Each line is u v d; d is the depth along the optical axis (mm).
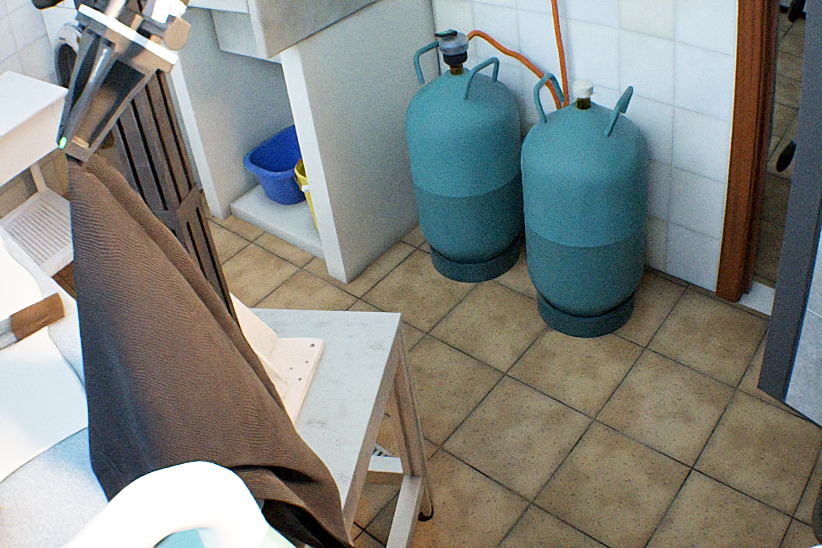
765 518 1341
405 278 2096
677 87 1648
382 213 2139
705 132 1654
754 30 1423
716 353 1701
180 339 455
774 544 1291
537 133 1650
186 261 494
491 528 1450
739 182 1638
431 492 1474
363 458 1043
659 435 1553
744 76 1496
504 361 1797
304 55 1747
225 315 533
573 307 1749
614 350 1766
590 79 1811
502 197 1891
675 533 1364
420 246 2200
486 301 1972
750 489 1401
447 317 1947
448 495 1527
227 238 2390
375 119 2003
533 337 1844
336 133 1907
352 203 2030
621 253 1661
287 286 2148
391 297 2042
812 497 1347
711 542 1331
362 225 2088
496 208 1897
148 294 442
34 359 629
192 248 941
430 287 2050
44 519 488
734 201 1673
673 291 1889
